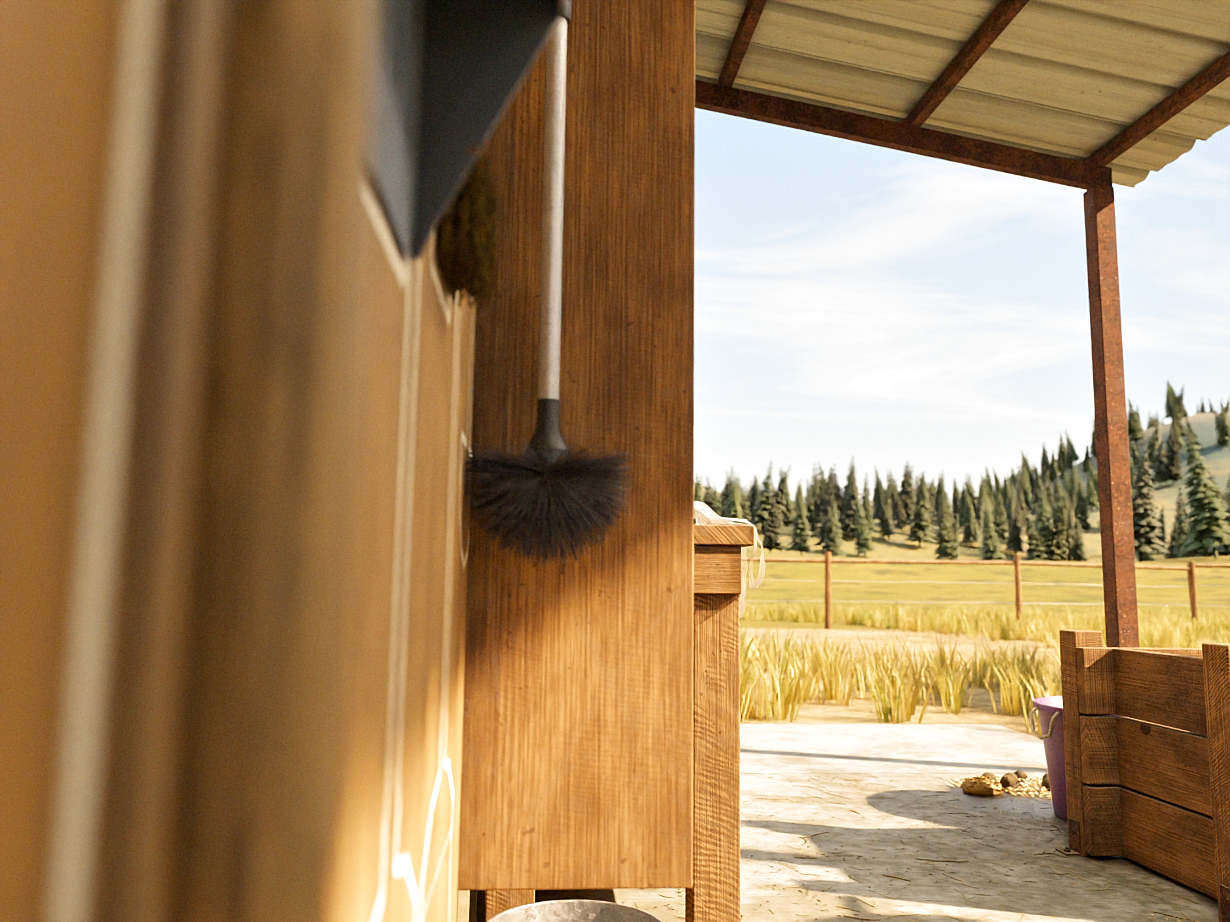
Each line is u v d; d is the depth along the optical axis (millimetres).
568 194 1186
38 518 139
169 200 185
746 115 4102
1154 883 2460
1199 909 2264
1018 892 2374
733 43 3825
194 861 161
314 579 172
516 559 1124
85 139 150
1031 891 2383
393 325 479
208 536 168
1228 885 2140
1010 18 3334
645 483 1148
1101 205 4130
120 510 166
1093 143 4125
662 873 1092
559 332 1057
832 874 2501
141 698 177
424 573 647
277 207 175
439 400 720
